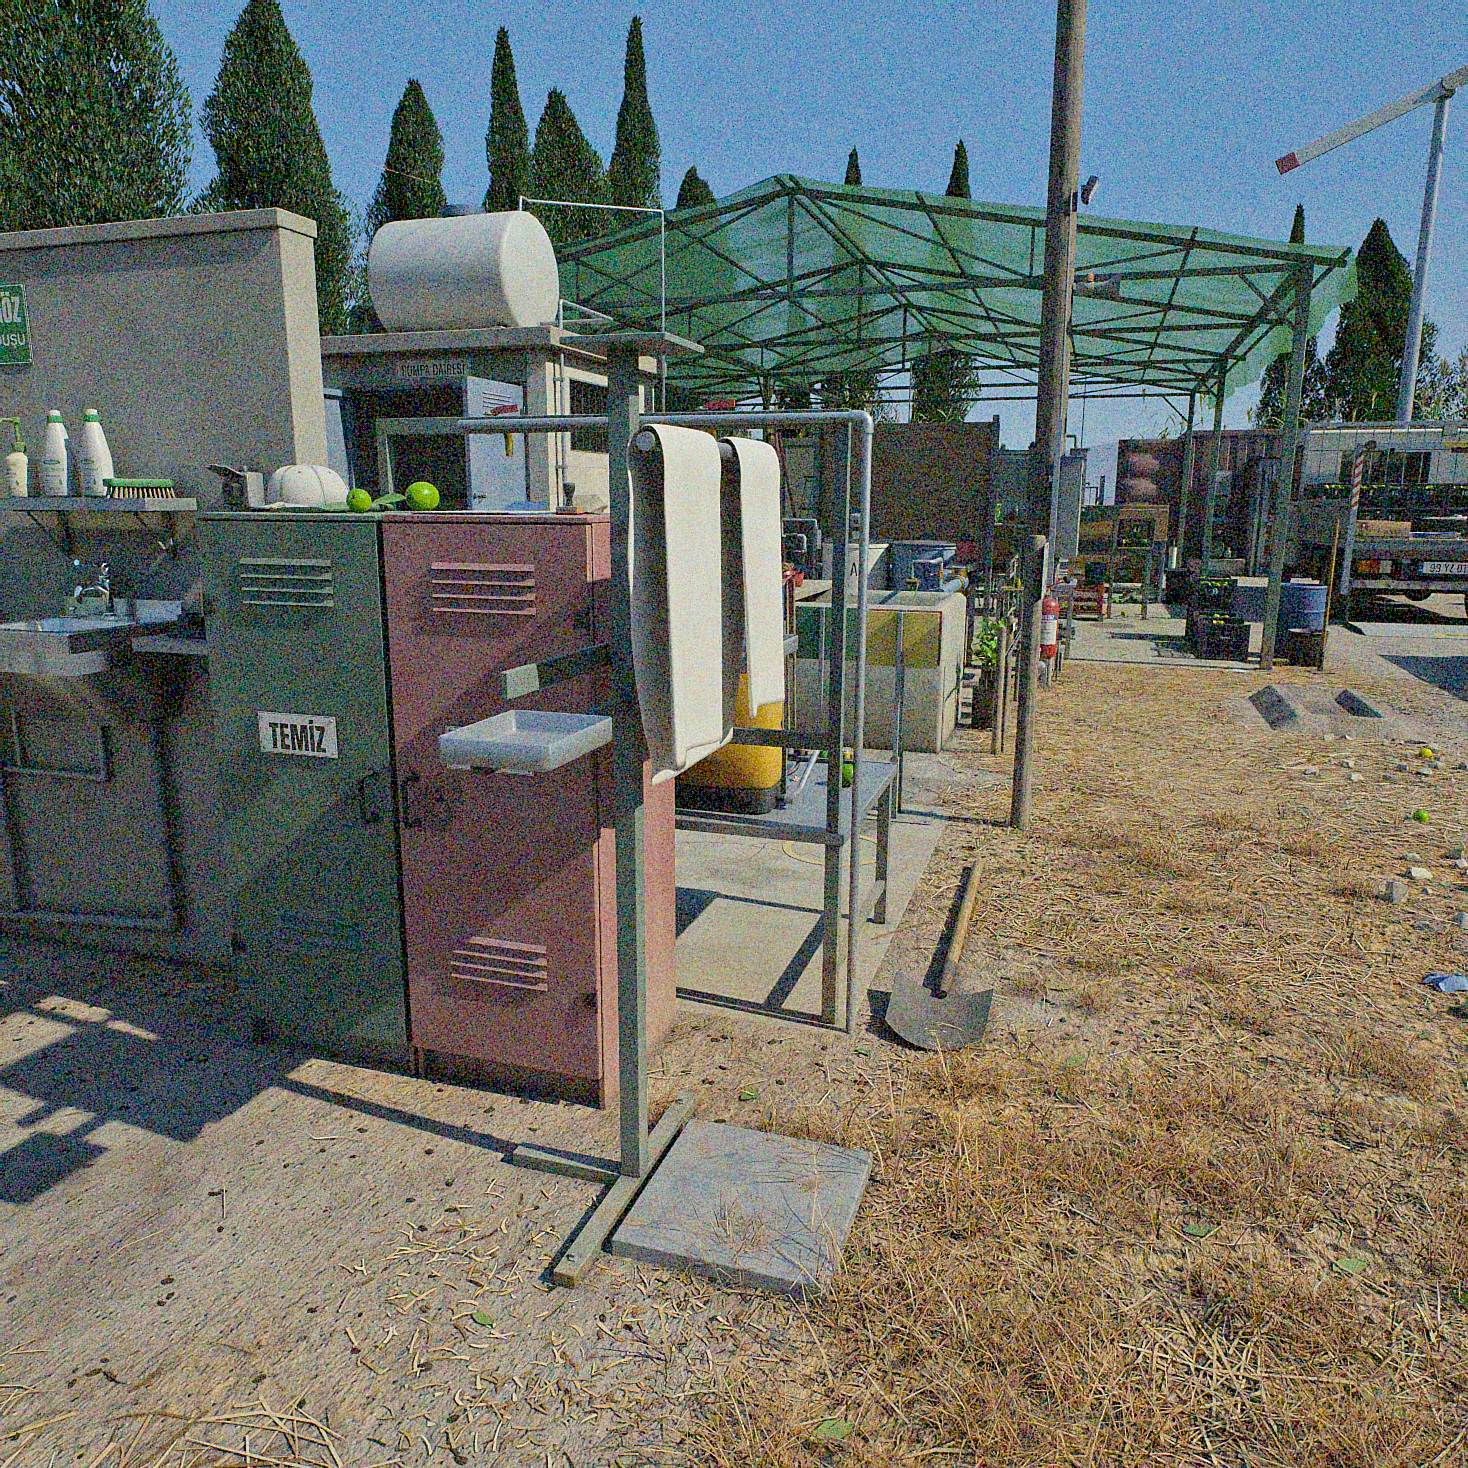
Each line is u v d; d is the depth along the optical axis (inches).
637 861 77.09
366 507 91.50
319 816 95.37
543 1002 91.75
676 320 507.00
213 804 116.99
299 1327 68.56
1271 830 171.16
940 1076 96.54
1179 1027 108.12
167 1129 89.96
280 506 94.07
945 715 230.88
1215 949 126.06
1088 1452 56.87
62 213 395.10
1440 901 142.31
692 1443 59.53
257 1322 68.96
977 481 356.11
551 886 89.33
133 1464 58.79
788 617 177.19
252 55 489.61
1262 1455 59.65
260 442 106.45
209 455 108.60
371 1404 62.80
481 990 93.50
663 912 103.09
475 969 93.28
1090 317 494.67
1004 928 132.75
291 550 91.01
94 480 107.86
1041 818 178.02
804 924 133.90
